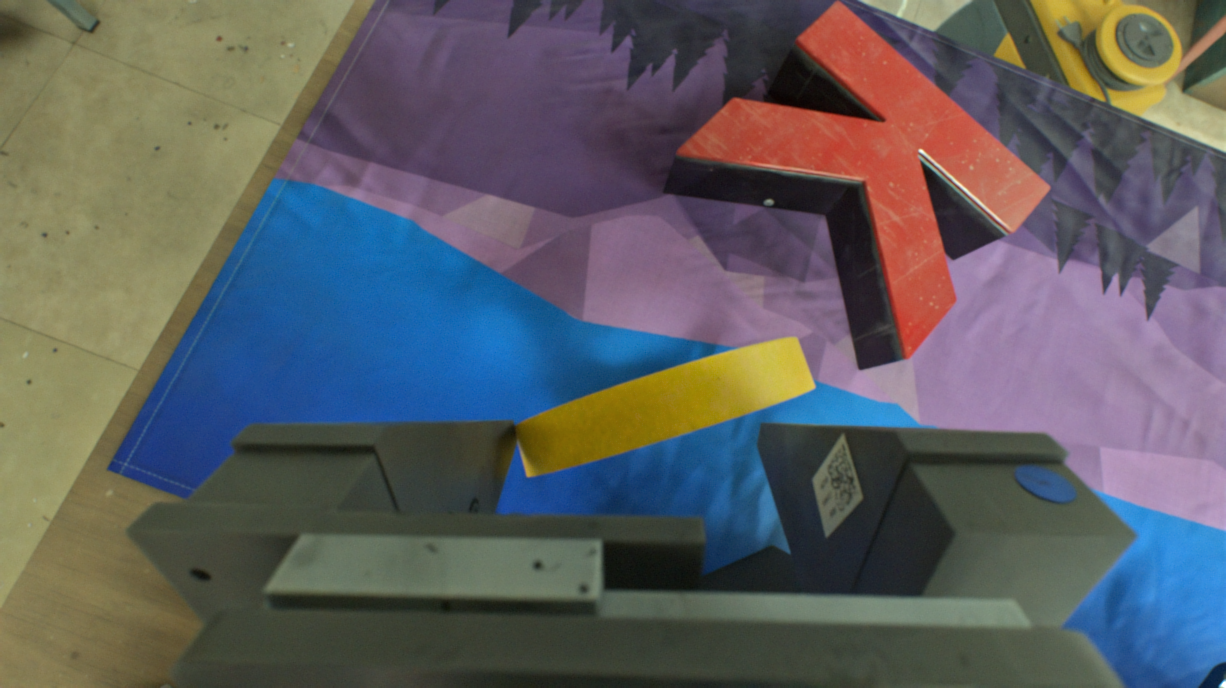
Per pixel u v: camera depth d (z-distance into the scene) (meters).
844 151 0.244
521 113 0.276
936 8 1.309
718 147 0.238
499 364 0.251
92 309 0.993
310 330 0.246
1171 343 0.289
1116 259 0.295
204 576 0.071
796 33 0.301
